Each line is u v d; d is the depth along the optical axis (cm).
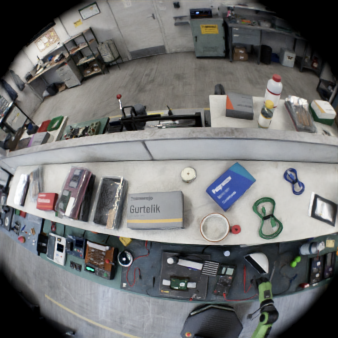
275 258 73.1
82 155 66.0
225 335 91.1
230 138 47.4
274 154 51.6
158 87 262.6
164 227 48.2
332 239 65.3
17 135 94.2
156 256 87.5
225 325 96.3
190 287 75.6
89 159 68.8
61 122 86.4
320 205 43.1
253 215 48.9
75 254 92.2
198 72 263.6
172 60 297.8
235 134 47.0
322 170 48.2
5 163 85.2
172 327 121.6
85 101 296.0
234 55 256.4
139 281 82.7
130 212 52.1
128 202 53.6
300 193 46.9
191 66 276.0
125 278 84.5
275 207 48.2
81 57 315.7
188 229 51.5
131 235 54.0
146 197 53.1
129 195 54.6
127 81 291.7
